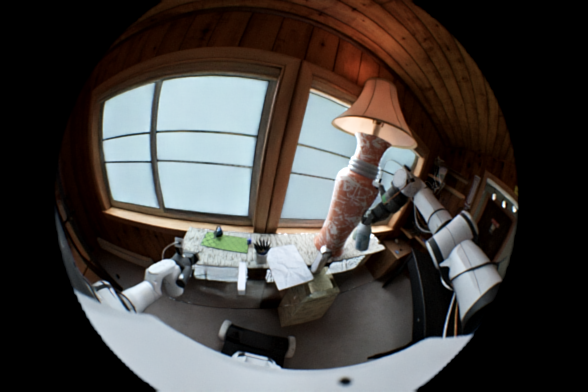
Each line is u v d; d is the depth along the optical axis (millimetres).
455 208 889
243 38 344
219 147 742
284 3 184
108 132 329
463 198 710
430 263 839
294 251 823
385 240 1517
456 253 98
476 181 524
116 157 460
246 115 688
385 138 698
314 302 606
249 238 783
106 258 517
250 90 616
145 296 153
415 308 518
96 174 336
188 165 738
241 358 209
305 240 938
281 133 645
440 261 133
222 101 610
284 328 848
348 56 467
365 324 872
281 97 555
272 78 527
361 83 569
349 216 692
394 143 653
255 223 903
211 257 628
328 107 752
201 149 716
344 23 269
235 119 685
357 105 500
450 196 989
